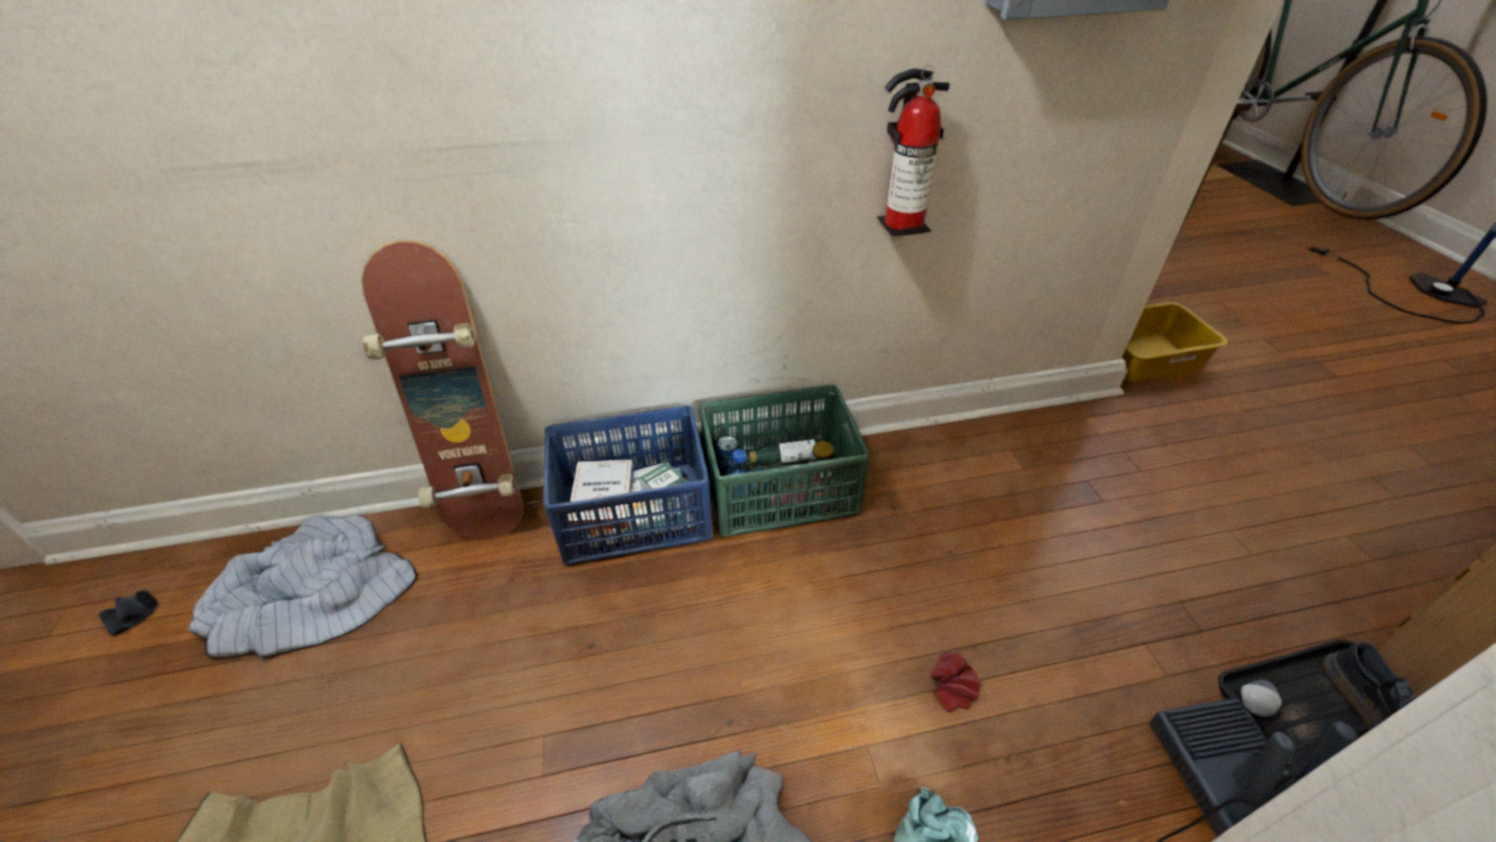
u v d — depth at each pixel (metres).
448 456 1.687
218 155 1.281
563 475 1.919
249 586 1.663
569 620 1.652
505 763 1.407
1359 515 1.866
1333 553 1.773
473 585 1.730
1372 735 0.610
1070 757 1.403
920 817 1.296
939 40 1.415
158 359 1.522
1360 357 2.390
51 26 1.109
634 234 1.560
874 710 1.480
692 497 1.697
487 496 1.760
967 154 1.601
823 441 1.917
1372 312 2.597
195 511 1.798
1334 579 1.714
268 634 1.574
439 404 1.621
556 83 1.319
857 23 1.360
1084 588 1.703
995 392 2.140
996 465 2.022
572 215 1.500
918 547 1.802
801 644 1.598
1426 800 0.567
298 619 1.612
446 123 1.326
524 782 1.379
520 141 1.376
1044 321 2.011
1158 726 1.410
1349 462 2.014
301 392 1.652
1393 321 2.551
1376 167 3.157
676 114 1.404
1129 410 2.198
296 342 1.563
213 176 1.303
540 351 1.716
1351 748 0.631
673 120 1.411
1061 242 1.830
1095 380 2.202
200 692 1.528
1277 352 2.420
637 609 1.673
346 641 1.618
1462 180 2.845
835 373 1.975
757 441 2.015
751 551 1.799
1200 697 1.493
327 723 1.472
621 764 1.402
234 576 1.671
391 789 1.366
